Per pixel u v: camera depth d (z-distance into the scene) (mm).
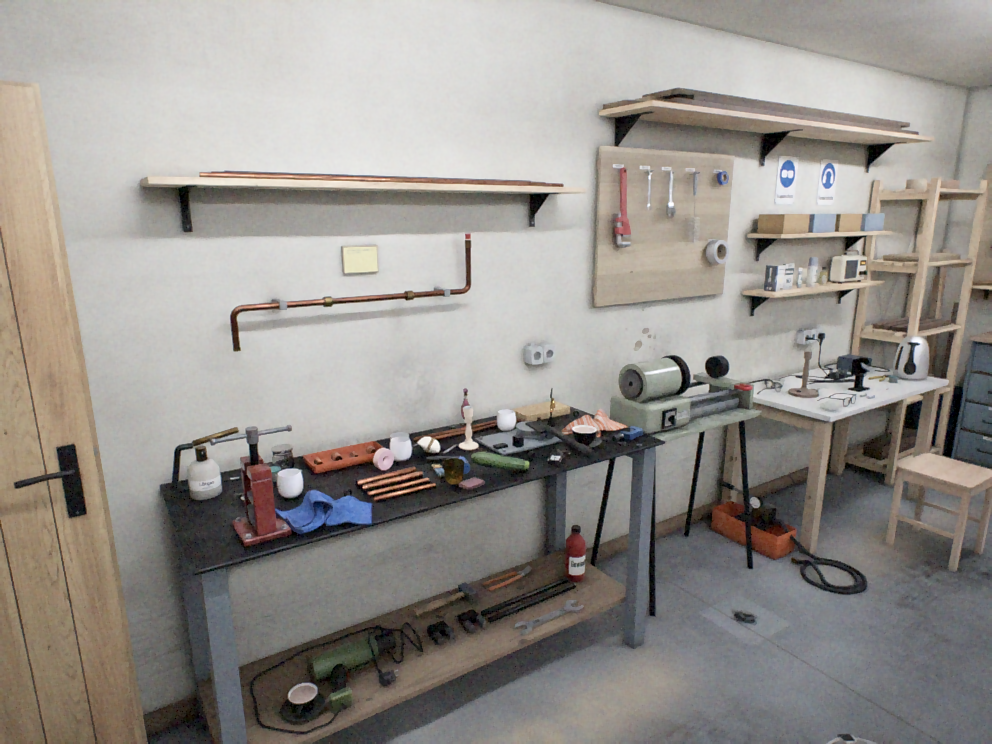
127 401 1927
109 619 1844
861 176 3883
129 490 1979
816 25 2912
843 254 3946
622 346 3043
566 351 2855
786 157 3440
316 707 1996
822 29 2976
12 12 1610
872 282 3828
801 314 3824
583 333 2889
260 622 2306
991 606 2847
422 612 2459
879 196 3939
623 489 3253
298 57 1999
